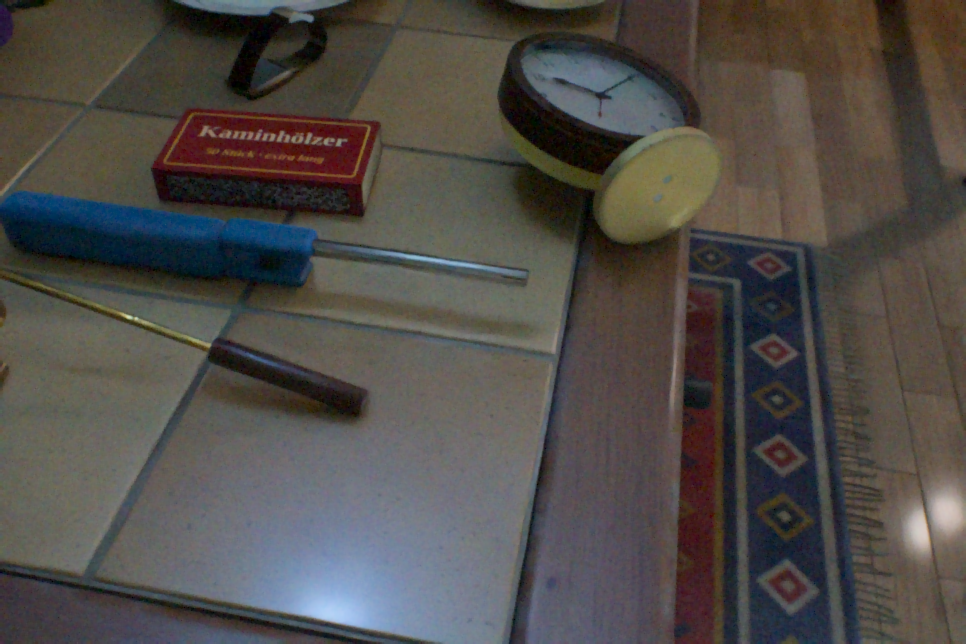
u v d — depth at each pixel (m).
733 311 1.308
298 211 0.507
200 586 0.342
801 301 1.329
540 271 0.477
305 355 0.429
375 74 0.618
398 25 0.674
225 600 0.338
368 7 0.690
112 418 0.398
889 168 1.593
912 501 1.088
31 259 0.471
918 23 2.005
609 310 0.457
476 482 0.380
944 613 0.986
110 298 0.452
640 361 0.433
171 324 0.440
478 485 0.379
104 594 0.341
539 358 0.435
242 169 0.496
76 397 0.406
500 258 0.484
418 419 0.403
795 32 1.954
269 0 0.676
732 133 1.657
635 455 0.392
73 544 0.353
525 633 0.333
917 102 1.759
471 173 0.539
